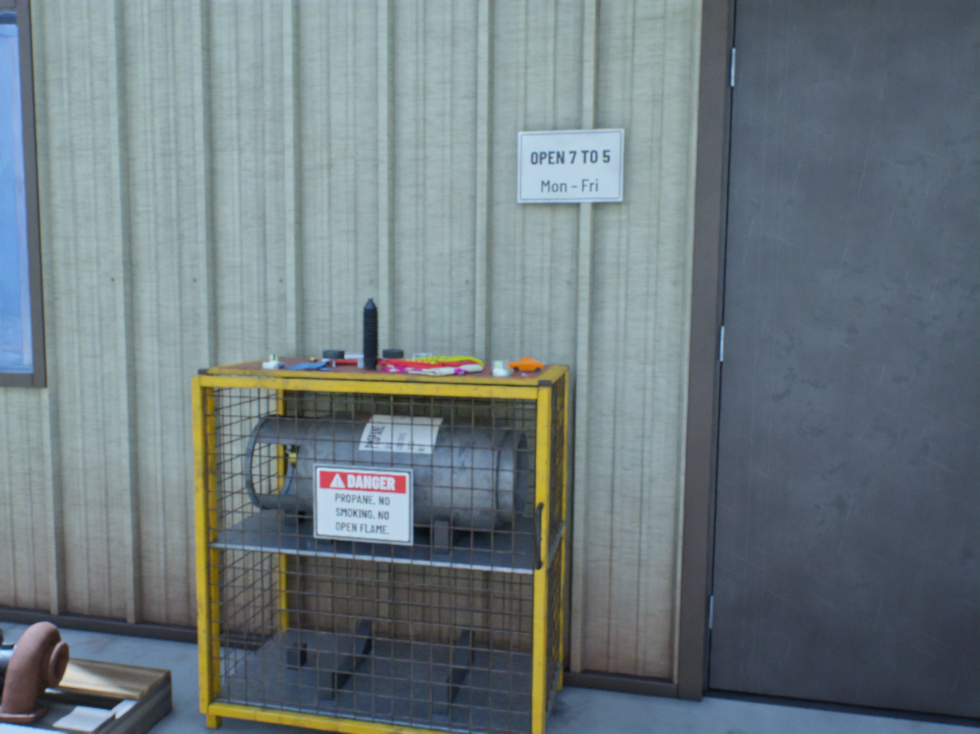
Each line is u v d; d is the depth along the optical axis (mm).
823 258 2101
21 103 2489
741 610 2232
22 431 2643
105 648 2502
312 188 2352
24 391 2626
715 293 2099
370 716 1954
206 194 2400
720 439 2200
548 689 2099
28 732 2020
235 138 2384
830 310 2109
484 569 1846
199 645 1994
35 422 2634
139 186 2472
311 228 2364
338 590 2455
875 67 2032
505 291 2257
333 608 2463
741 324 2160
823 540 2167
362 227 2330
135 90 2445
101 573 2634
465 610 2321
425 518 1973
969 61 1986
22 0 2455
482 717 1955
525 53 2180
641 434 2213
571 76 2163
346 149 2318
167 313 2492
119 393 2522
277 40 2332
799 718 2129
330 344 2382
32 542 2677
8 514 2686
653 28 2107
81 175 2512
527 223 2226
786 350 2142
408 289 2317
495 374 1849
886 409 2102
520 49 2180
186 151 2427
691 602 2188
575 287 2214
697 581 2180
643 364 2194
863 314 2092
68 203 2525
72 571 2658
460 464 1913
